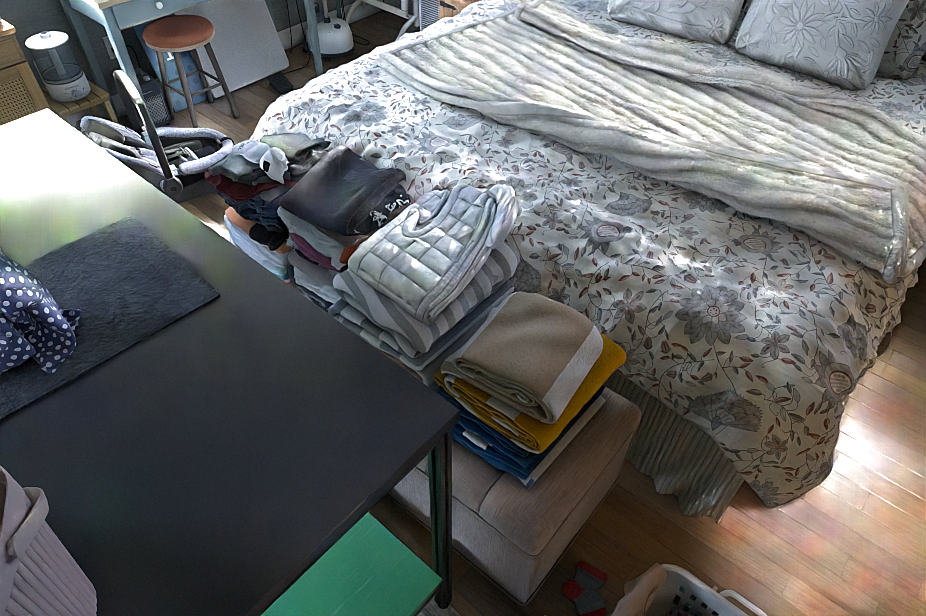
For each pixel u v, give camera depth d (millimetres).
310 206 1631
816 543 1893
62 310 1240
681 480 1856
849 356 1549
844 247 1693
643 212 1836
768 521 1938
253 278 1334
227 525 963
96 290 1299
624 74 2367
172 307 1269
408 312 1458
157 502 988
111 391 1131
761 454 1512
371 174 1667
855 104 2111
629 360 1675
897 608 1767
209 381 1149
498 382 1367
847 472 2056
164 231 1436
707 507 1826
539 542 1445
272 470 1028
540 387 1311
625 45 2403
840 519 1946
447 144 2075
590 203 1876
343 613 1524
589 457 1569
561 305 1446
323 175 1686
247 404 1115
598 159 2031
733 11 2533
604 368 1475
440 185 1941
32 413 1097
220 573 914
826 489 2015
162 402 1116
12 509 667
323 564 1604
